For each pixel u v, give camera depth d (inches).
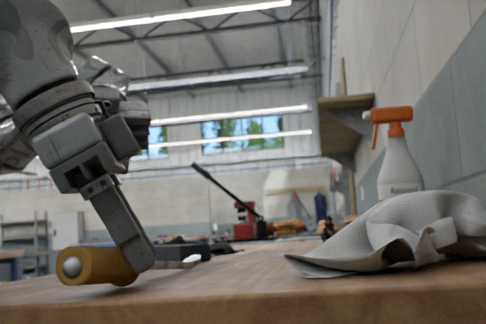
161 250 33.03
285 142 594.92
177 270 25.32
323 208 438.91
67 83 16.90
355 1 101.38
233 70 533.31
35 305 14.82
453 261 20.03
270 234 85.48
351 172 149.82
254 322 13.83
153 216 464.75
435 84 39.72
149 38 375.59
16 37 16.57
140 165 617.49
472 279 13.86
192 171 607.61
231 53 482.37
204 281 18.43
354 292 13.54
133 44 444.22
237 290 14.89
